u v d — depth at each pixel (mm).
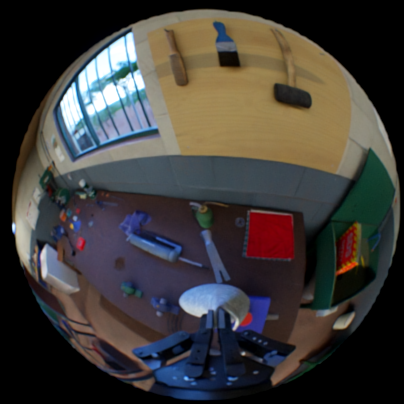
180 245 676
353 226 439
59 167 1030
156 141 557
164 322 449
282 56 135
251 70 225
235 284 528
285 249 568
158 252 613
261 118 349
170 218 779
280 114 313
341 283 458
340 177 402
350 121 170
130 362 521
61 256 1012
